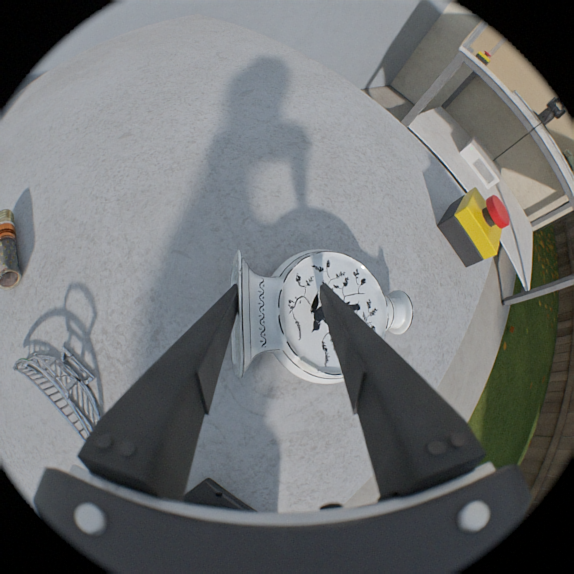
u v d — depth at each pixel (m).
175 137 0.206
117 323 0.156
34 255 0.143
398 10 0.683
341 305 0.119
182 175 0.197
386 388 0.059
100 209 0.171
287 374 0.179
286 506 0.149
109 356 0.148
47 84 0.179
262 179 0.215
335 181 0.236
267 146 0.228
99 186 0.175
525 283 1.150
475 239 0.226
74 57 0.208
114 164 0.183
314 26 0.677
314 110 0.264
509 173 1.475
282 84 0.268
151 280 0.170
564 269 2.221
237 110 0.234
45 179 0.158
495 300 1.327
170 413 0.050
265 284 0.153
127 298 0.162
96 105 0.193
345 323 0.099
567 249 2.294
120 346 0.153
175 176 0.195
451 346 0.225
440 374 0.213
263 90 0.255
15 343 0.120
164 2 0.266
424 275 0.236
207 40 0.279
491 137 1.399
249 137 0.226
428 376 0.208
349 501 0.790
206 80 0.240
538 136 0.542
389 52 1.179
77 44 0.212
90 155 0.178
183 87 0.228
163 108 0.213
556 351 1.714
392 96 1.695
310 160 0.236
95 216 0.168
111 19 0.216
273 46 0.308
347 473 0.167
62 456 0.110
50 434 0.112
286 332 0.149
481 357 1.165
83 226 0.163
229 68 0.258
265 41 0.311
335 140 0.255
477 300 0.255
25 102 0.160
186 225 0.187
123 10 0.212
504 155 1.405
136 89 0.213
